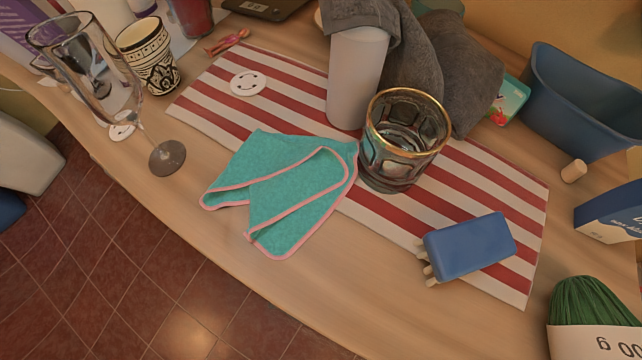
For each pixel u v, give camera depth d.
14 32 0.375
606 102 0.343
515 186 0.329
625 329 0.179
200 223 0.308
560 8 0.350
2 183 1.079
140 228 1.212
